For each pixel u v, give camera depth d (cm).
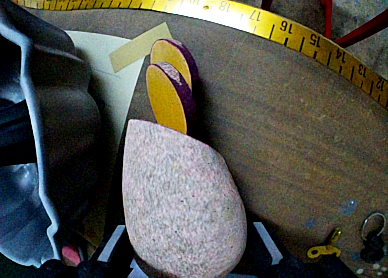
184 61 10.5
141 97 16.1
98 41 15.6
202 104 15.2
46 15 16.1
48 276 5.2
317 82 13.0
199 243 7.7
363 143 13.1
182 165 7.9
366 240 14.1
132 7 14.2
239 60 13.9
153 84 12.4
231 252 8.6
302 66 13.0
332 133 13.6
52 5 15.5
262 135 14.9
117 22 14.9
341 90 12.7
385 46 74.0
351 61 11.7
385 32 72.3
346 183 14.2
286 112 14.1
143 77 15.7
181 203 7.6
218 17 13.3
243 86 14.3
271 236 10.0
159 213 7.8
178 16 13.9
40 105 7.9
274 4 85.4
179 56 10.7
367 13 72.1
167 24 14.2
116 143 17.6
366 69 11.4
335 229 14.9
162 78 10.4
